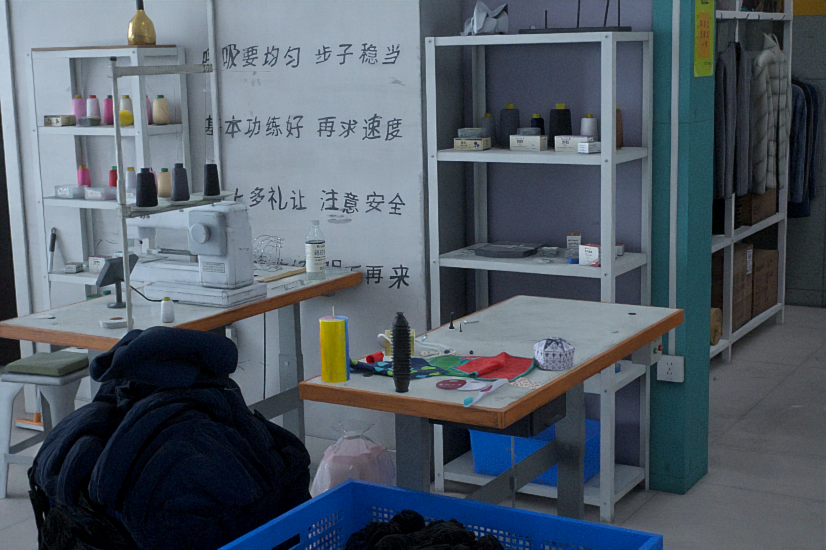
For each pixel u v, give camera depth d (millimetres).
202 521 2844
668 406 4337
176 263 4119
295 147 4613
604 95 3887
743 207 6367
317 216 4613
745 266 6338
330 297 4643
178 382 3002
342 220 4559
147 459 2896
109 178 4975
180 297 4004
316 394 3002
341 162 4520
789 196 6894
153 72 3611
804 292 7393
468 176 4605
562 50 4336
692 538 3978
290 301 4163
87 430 3074
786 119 6319
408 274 4452
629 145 4268
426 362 3167
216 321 3841
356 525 3109
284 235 4705
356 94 4440
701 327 4400
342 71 4455
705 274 4397
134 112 4623
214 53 4721
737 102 5693
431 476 4550
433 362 3173
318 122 4543
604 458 4090
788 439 4942
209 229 3916
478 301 4631
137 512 2853
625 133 4268
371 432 4648
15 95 5314
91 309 3964
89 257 4987
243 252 3987
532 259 4215
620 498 4344
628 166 4282
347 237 4560
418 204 4383
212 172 3844
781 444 4883
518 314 3736
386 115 4391
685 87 4124
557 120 4213
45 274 5003
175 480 2858
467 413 2793
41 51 4820
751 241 7708
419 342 3389
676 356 4280
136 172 5034
